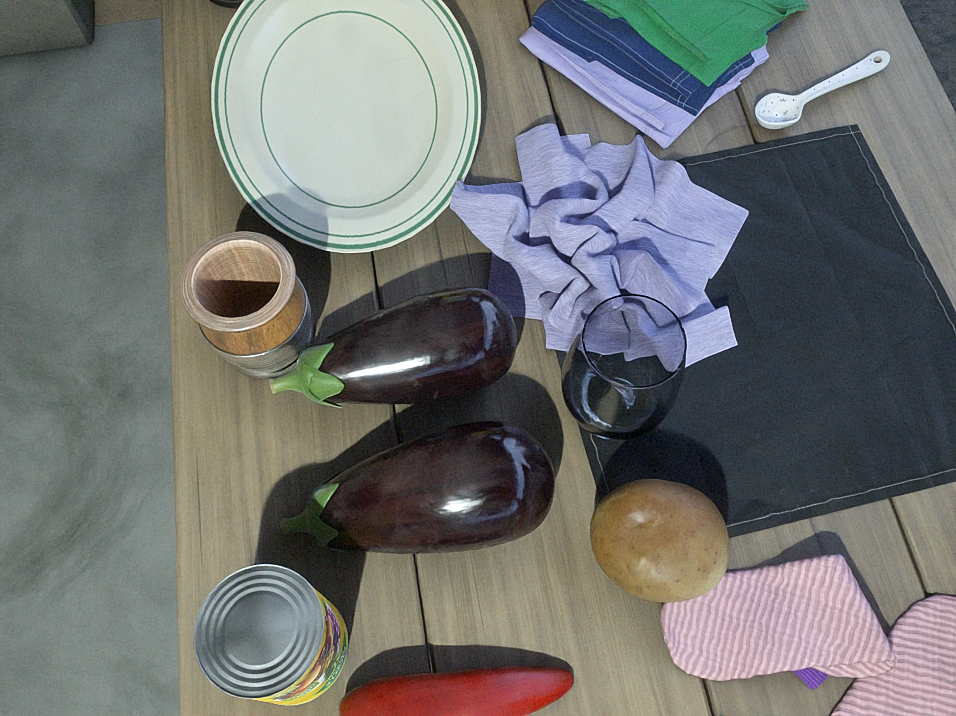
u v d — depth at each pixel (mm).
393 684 556
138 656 1310
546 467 584
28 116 1737
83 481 1424
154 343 1528
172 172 760
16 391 1490
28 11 1706
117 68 1788
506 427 588
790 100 779
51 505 1407
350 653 593
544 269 674
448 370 616
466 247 728
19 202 1651
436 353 612
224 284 646
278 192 722
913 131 778
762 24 797
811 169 758
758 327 694
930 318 699
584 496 639
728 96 795
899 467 647
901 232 733
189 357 686
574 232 677
